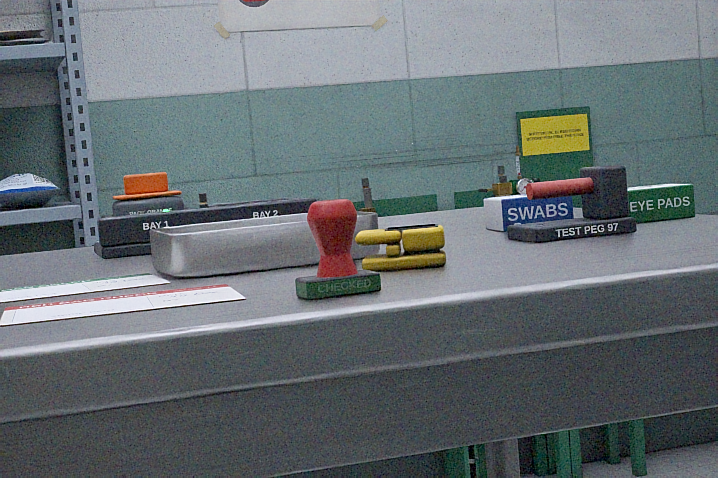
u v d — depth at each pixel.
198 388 0.693
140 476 0.728
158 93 3.209
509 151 3.487
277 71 3.293
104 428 0.721
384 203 3.362
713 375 0.831
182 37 3.219
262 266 0.976
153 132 3.211
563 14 3.511
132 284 0.947
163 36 3.205
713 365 0.831
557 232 1.022
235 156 3.272
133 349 0.682
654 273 0.770
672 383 0.823
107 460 0.723
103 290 0.924
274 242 0.977
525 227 1.038
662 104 3.611
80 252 1.369
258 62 3.278
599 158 3.564
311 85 3.322
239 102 3.268
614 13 3.554
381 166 3.387
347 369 0.716
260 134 3.288
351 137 3.357
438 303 0.730
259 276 0.938
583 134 3.521
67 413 0.675
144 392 0.685
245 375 0.700
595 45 3.543
